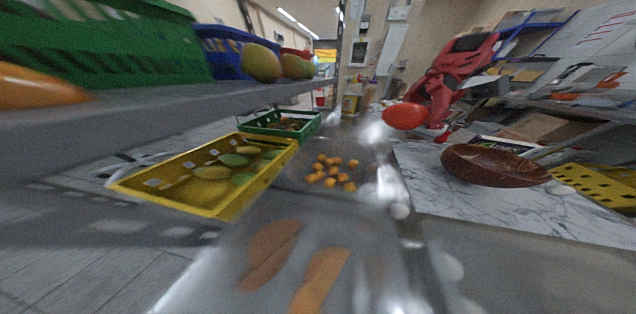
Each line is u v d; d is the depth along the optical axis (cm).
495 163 24.1
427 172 26.1
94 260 63.7
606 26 121.1
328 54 818.9
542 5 173.9
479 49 16.3
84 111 7.2
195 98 11.2
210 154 52.8
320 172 22.9
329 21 428.2
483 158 25.2
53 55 11.3
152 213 10.1
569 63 137.8
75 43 11.9
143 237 9.9
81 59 12.4
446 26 321.1
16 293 53.9
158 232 10.7
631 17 110.2
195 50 20.0
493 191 22.2
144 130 8.8
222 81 27.4
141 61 15.7
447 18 310.8
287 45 526.0
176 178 44.1
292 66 30.9
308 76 41.3
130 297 53.8
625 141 100.2
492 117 201.0
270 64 21.7
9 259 63.1
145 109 8.6
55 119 6.1
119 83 14.9
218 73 31.1
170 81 18.7
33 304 51.5
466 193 21.7
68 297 53.3
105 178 110.1
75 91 8.7
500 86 17.7
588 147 103.5
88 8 228.6
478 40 16.6
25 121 5.8
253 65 21.3
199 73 21.6
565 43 144.3
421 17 317.4
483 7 273.9
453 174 23.5
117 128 7.8
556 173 101.8
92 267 61.4
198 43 20.7
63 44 11.5
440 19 314.1
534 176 19.4
